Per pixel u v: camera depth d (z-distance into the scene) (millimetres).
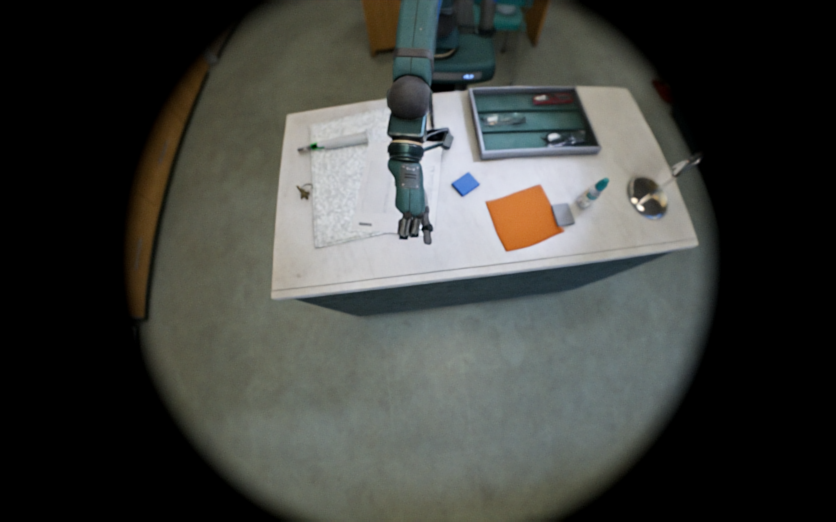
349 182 716
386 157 735
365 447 1258
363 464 1233
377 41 1952
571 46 2092
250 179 1759
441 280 646
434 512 1151
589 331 1389
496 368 1354
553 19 2232
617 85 1939
